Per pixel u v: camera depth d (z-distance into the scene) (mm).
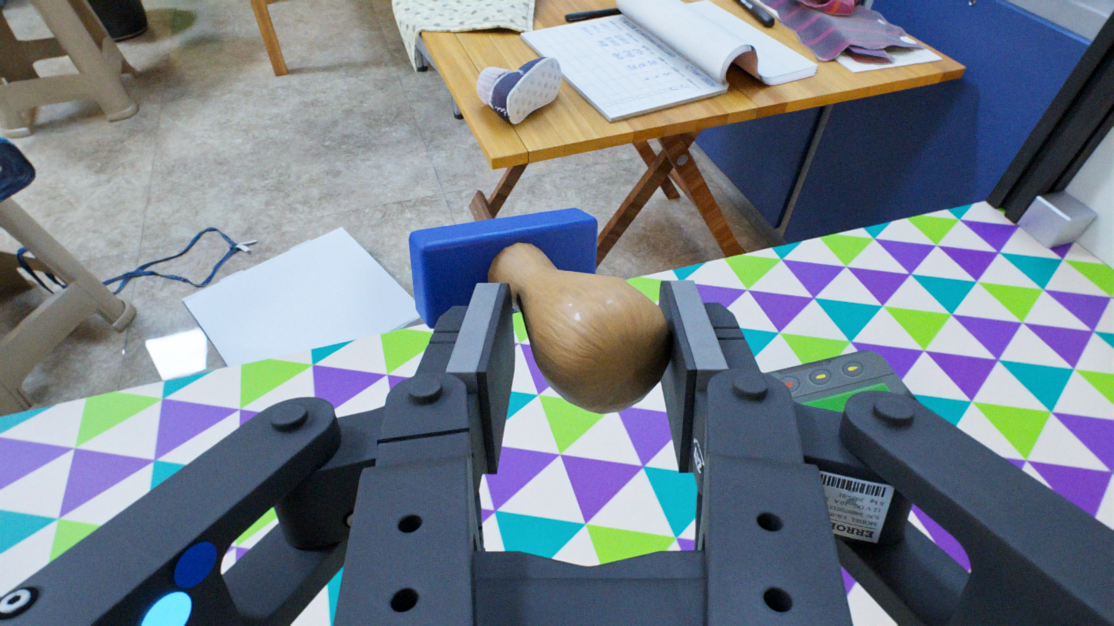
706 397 91
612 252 1619
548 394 454
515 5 1002
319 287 1427
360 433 91
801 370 462
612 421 440
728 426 82
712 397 88
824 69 926
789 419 83
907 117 1106
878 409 82
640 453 423
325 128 1986
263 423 85
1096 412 459
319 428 84
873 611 357
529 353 480
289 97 2113
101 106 1940
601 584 62
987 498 69
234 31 2453
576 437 430
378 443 81
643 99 830
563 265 150
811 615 52
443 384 93
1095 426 450
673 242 1655
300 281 1439
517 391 455
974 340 504
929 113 1062
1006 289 547
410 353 476
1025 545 63
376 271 1471
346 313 1375
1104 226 569
